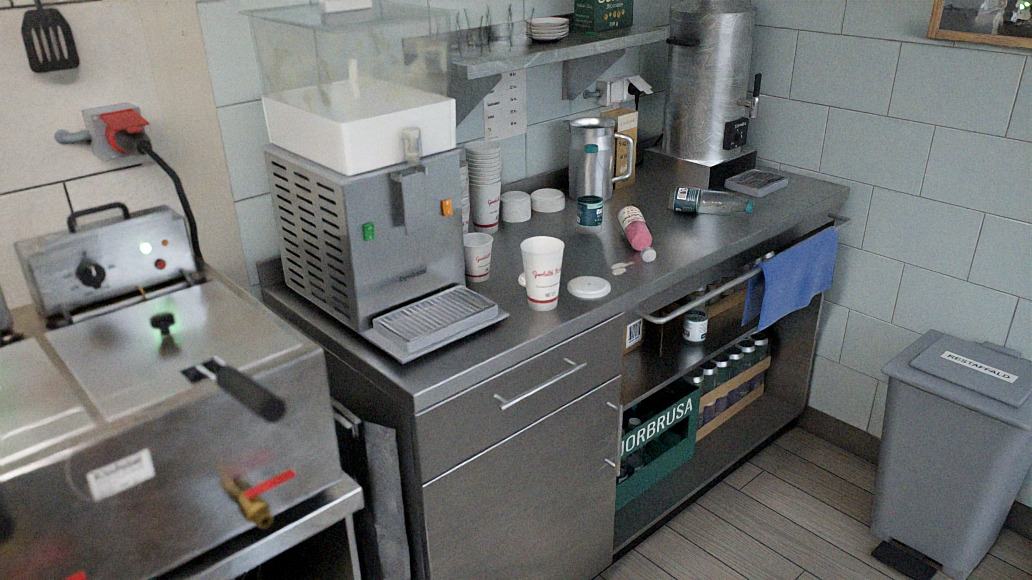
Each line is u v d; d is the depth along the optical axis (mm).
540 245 1642
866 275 2368
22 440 909
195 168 1593
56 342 1110
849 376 2521
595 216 1964
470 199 1979
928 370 1980
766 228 2011
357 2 1440
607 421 1812
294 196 1555
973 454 1926
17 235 1416
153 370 1038
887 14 2090
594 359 1697
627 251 1892
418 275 1576
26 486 876
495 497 1622
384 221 1477
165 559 1026
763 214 2087
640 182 2336
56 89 1382
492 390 1506
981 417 1875
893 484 2133
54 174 1424
